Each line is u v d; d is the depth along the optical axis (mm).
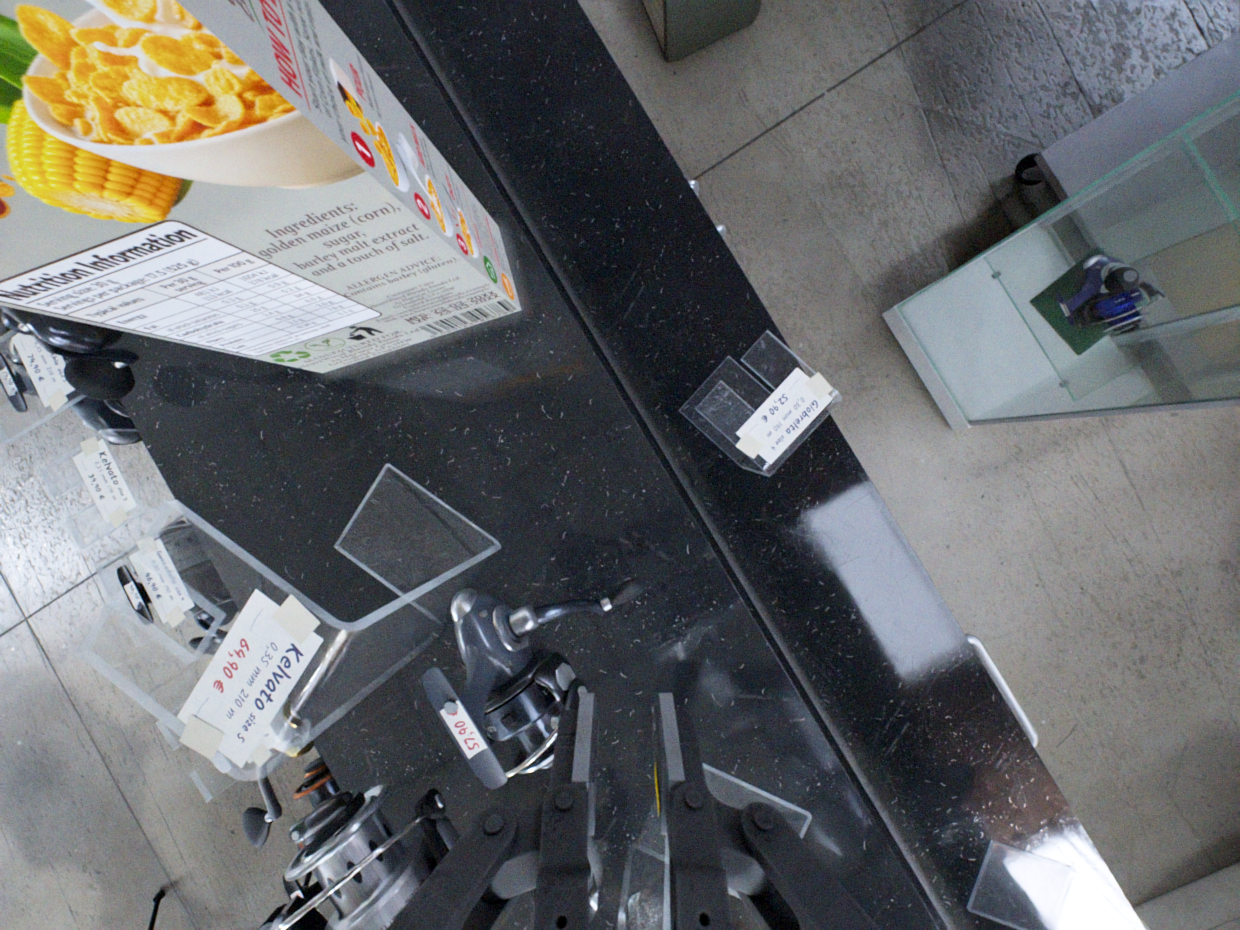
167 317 256
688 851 121
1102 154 1123
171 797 1570
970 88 1266
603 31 1358
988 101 1263
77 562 1580
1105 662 1273
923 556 1312
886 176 1294
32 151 146
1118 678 1271
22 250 184
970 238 1277
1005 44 1255
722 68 1328
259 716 209
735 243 1338
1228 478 1231
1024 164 1215
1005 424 1281
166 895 1582
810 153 1311
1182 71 1101
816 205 1314
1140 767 1272
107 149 152
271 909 1544
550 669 254
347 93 194
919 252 1291
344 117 186
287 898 1538
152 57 129
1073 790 1291
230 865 1555
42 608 1598
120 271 210
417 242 251
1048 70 1246
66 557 1583
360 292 286
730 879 129
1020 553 1287
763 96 1320
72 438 1568
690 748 156
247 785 1540
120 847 1594
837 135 1303
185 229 196
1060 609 1281
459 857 119
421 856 281
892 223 1295
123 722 1580
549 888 108
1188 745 1259
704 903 106
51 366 431
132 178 165
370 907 257
